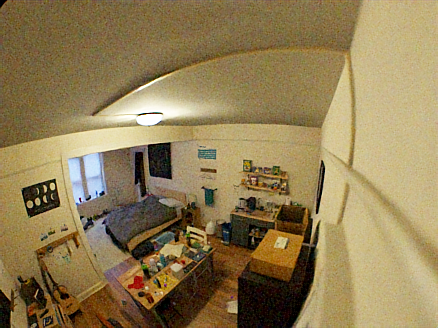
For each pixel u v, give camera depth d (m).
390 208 0.121
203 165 4.187
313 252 1.027
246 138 3.548
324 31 0.225
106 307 1.601
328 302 0.170
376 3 0.063
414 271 0.052
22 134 0.462
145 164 5.227
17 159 0.644
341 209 0.404
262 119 2.453
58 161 1.284
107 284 2.082
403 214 0.104
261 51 0.373
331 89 0.646
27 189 0.833
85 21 0.095
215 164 4.034
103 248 3.032
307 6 0.155
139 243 3.561
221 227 4.075
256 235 3.526
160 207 4.177
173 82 0.656
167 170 4.742
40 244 0.986
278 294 0.660
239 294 0.763
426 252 0.052
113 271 2.451
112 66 0.329
